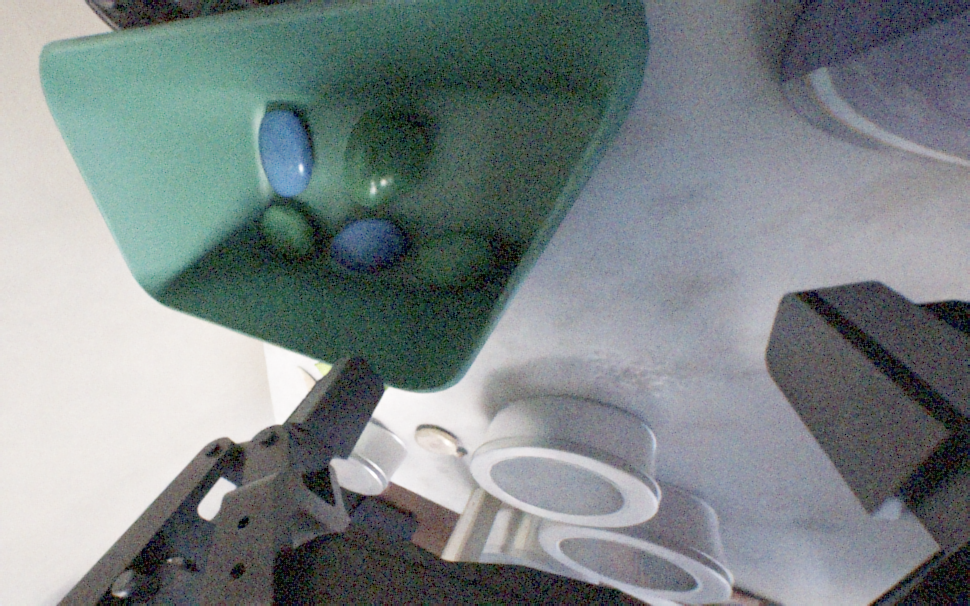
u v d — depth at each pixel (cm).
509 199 13.5
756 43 8.6
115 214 14.3
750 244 11.1
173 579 6.5
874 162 8.9
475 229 14.9
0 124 14.6
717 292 12.4
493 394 21.4
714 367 14.1
